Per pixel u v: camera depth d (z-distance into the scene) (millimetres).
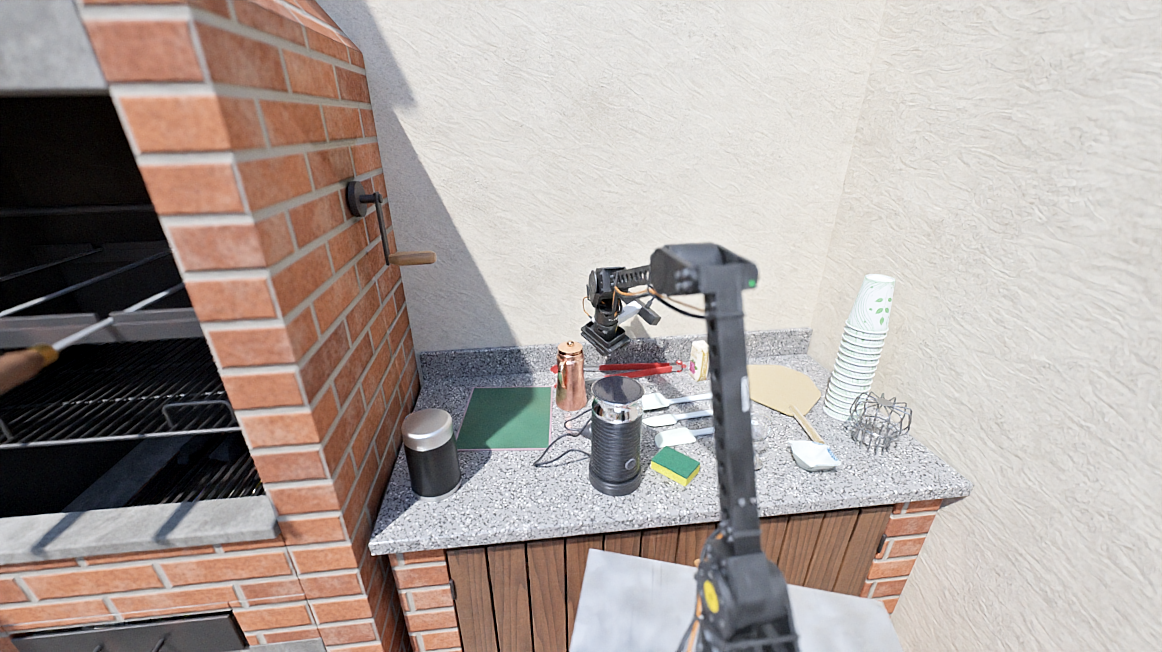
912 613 1029
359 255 851
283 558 732
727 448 505
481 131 1027
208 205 505
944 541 937
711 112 1060
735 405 505
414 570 843
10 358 460
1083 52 663
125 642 765
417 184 1060
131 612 748
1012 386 788
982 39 803
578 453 962
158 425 1157
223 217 511
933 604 973
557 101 1018
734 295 503
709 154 1099
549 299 1213
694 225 1169
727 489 513
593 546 866
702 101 1048
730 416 504
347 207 805
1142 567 633
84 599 724
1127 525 646
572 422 1061
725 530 524
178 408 1143
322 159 712
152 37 438
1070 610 722
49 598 716
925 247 940
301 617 792
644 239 1171
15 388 853
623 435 796
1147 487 623
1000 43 774
